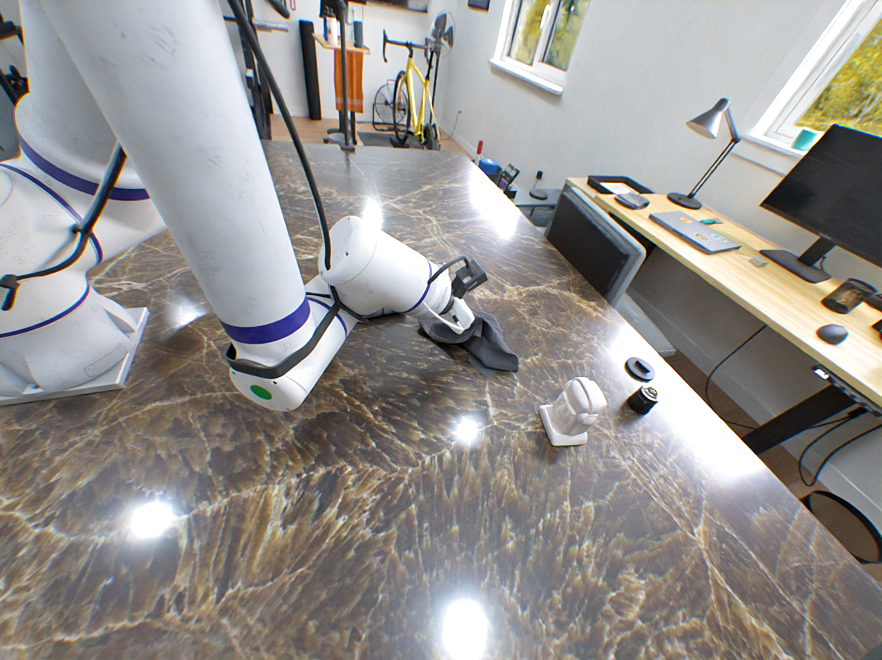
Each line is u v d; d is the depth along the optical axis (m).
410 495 0.506
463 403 0.636
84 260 0.497
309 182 0.339
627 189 2.002
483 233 1.126
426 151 1.622
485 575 0.449
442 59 4.201
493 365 0.696
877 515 1.387
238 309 0.341
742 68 1.589
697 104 1.782
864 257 1.195
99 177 0.444
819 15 1.334
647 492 0.568
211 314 0.693
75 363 0.510
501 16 3.165
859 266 1.343
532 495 0.534
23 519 0.415
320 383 0.618
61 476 0.453
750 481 0.615
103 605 0.374
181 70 0.218
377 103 4.292
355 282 0.439
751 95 1.573
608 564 0.482
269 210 0.310
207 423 0.534
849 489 1.452
